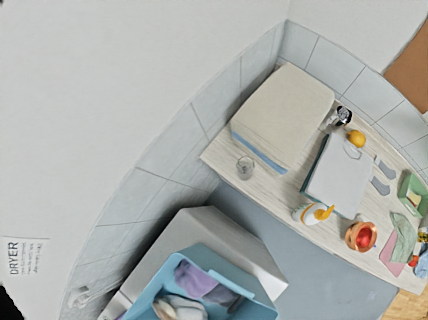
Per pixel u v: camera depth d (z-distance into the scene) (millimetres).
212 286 441
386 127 575
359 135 614
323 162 576
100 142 220
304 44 569
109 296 540
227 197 1461
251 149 557
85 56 126
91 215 262
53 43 76
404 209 564
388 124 556
